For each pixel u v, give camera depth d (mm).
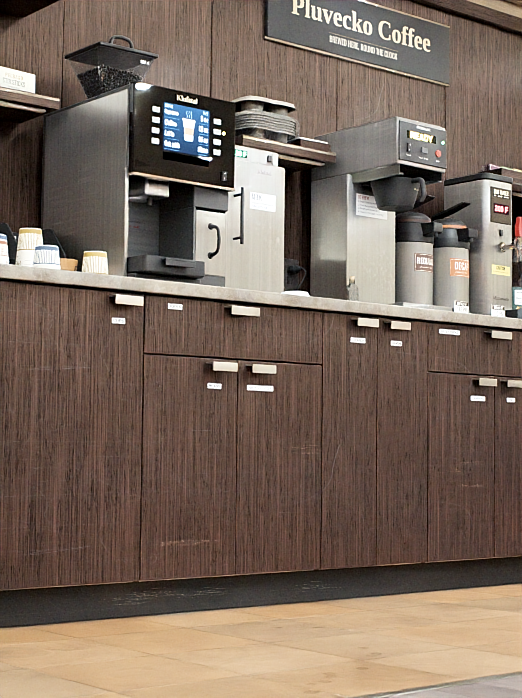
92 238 3842
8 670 2729
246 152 4110
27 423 3351
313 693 2515
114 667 2784
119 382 3531
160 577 3583
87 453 3458
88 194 3872
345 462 4032
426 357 4278
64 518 3404
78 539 3427
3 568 3287
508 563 4586
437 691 2548
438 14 5350
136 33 4407
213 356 3734
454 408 4350
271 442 3852
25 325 3361
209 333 3729
